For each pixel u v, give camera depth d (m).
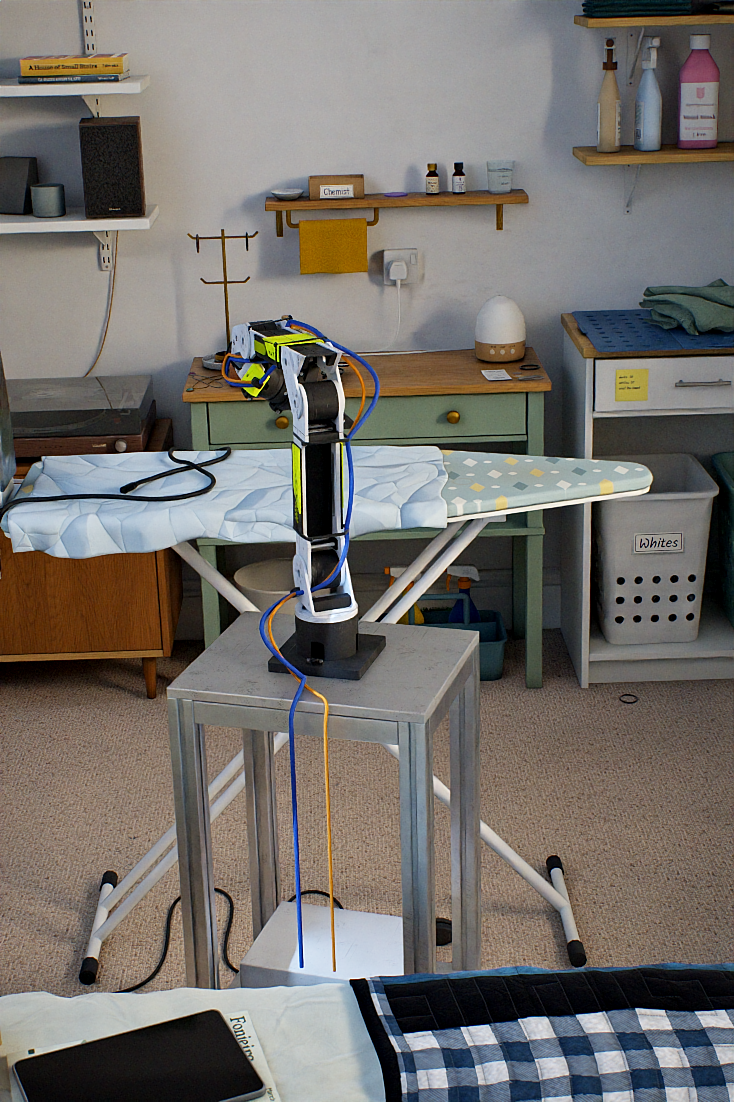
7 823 3.743
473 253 4.408
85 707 4.310
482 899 3.393
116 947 3.264
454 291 4.438
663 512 4.232
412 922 2.551
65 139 4.294
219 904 3.401
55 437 4.114
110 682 4.454
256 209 4.360
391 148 4.319
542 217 4.382
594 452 4.552
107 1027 2.039
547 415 4.548
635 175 4.229
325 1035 2.020
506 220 4.383
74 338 4.455
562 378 4.517
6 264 4.390
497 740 4.069
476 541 4.656
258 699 2.507
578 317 4.359
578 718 4.172
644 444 4.548
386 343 4.477
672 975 2.084
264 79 4.259
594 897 3.389
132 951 3.249
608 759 3.959
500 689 4.346
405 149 4.321
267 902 2.958
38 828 3.718
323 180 4.248
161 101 4.270
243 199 4.351
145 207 4.223
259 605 4.314
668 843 3.583
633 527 4.243
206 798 2.623
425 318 4.458
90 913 3.382
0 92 4.004
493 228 4.388
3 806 3.818
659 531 4.250
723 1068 1.926
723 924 3.284
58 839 3.669
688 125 4.178
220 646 2.691
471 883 2.828
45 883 3.496
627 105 4.298
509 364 4.263
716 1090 1.890
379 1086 1.934
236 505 2.905
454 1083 1.911
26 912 3.392
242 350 2.712
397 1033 2.004
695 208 4.384
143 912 3.380
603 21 4.007
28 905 3.417
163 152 4.310
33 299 4.420
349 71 4.257
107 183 4.097
